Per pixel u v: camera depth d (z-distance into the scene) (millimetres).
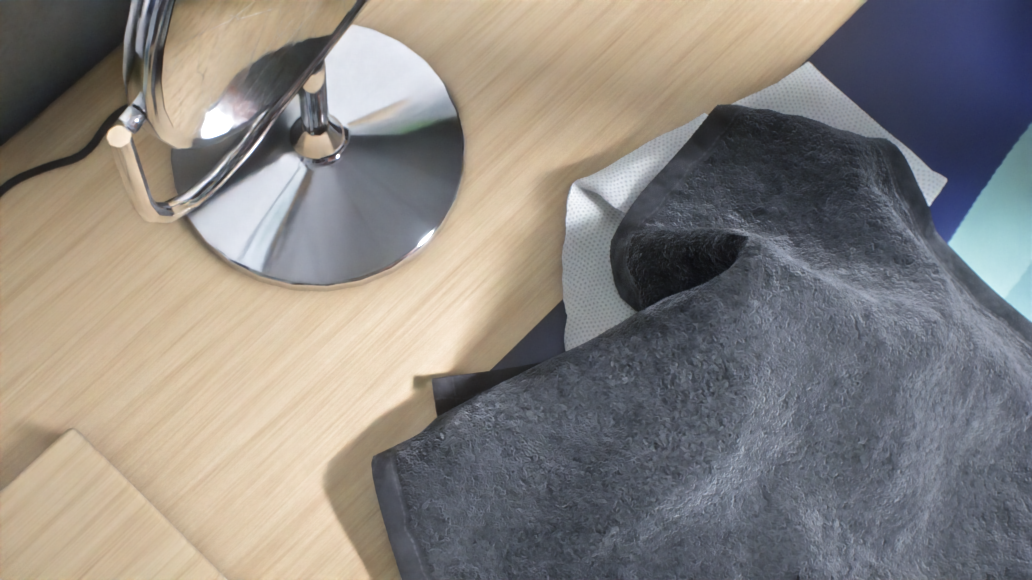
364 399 702
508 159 738
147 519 670
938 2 759
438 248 724
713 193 714
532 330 709
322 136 709
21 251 725
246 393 703
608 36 757
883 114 741
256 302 716
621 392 662
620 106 746
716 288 647
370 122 729
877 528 665
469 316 714
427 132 732
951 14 757
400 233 718
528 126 743
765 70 751
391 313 715
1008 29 755
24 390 704
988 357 672
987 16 757
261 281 719
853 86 746
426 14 761
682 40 756
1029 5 759
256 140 646
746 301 644
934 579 669
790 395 650
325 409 701
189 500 688
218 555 681
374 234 717
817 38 756
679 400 652
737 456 650
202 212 722
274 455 694
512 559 669
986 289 709
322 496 689
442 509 670
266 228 717
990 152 735
